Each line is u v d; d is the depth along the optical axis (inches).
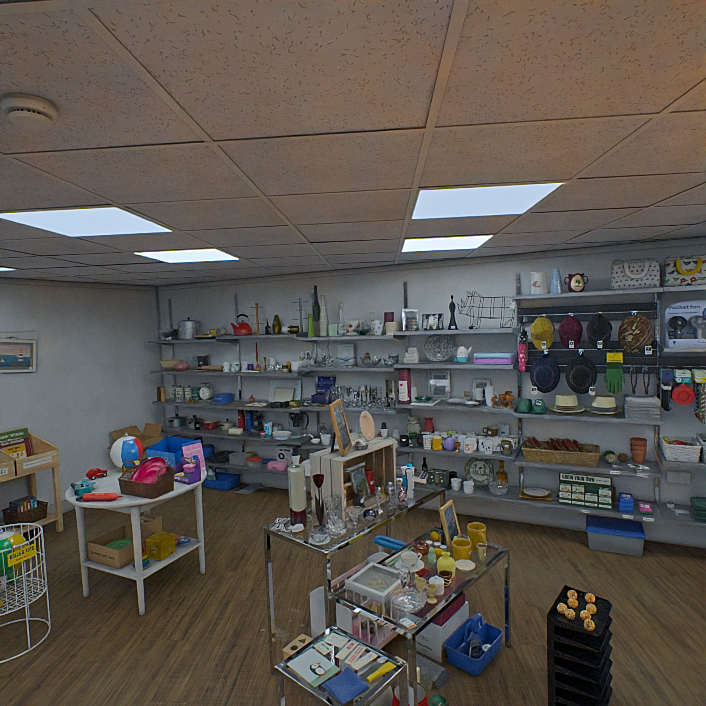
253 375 194.81
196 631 113.99
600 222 110.39
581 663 83.82
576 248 153.13
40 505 170.74
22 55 35.10
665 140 58.37
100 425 206.69
